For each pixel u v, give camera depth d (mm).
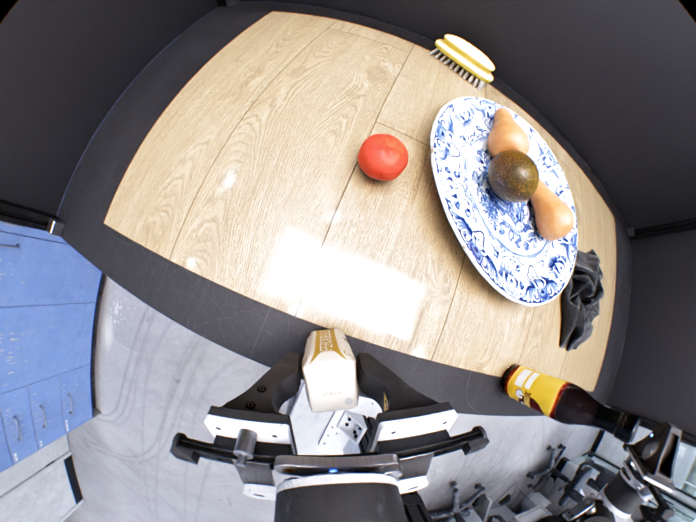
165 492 768
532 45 192
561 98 258
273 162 239
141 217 210
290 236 237
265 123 240
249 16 249
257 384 117
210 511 813
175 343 915
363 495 52
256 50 245
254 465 73
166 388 882
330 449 544
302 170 243
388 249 251
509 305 272
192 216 222
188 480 826
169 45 220
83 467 593
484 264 228
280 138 242
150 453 799
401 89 272
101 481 623
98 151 195
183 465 837
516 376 236
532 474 1200
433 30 273
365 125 258
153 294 210
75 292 580
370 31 279
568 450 1307
